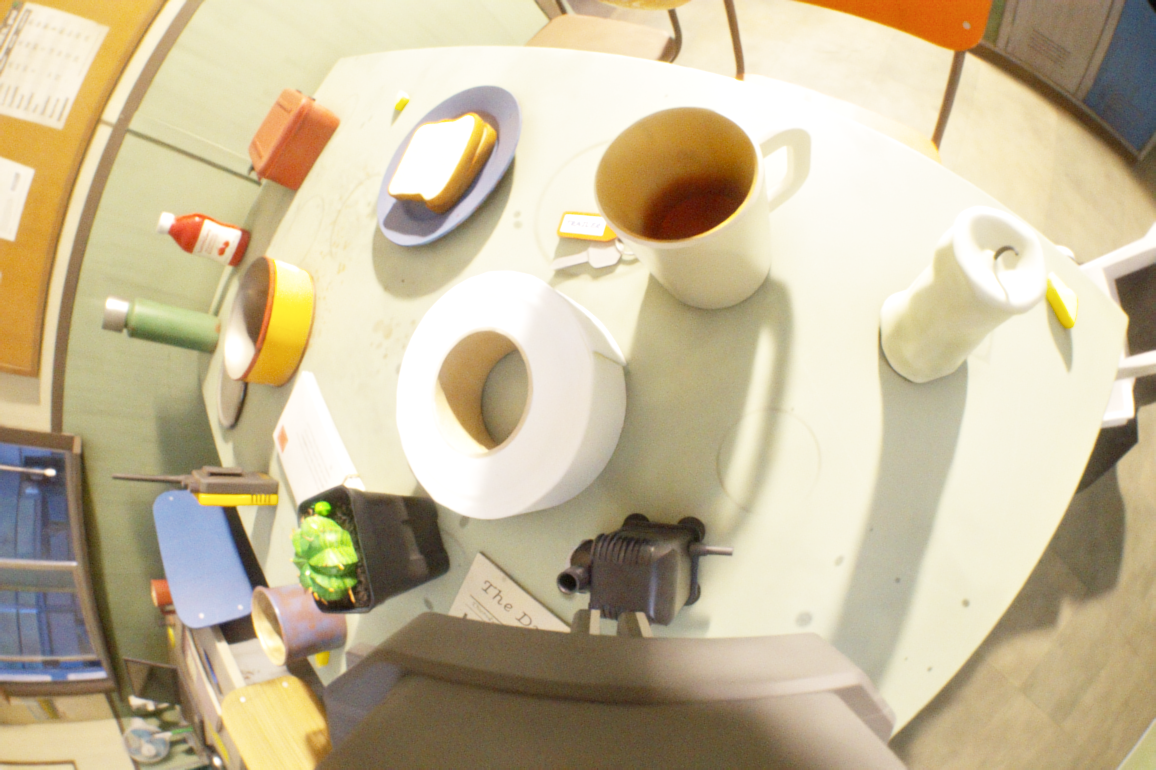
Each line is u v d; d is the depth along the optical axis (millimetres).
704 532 241
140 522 829
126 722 873
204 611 631
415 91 459
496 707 56
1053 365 142
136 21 274
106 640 776
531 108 351
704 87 272
